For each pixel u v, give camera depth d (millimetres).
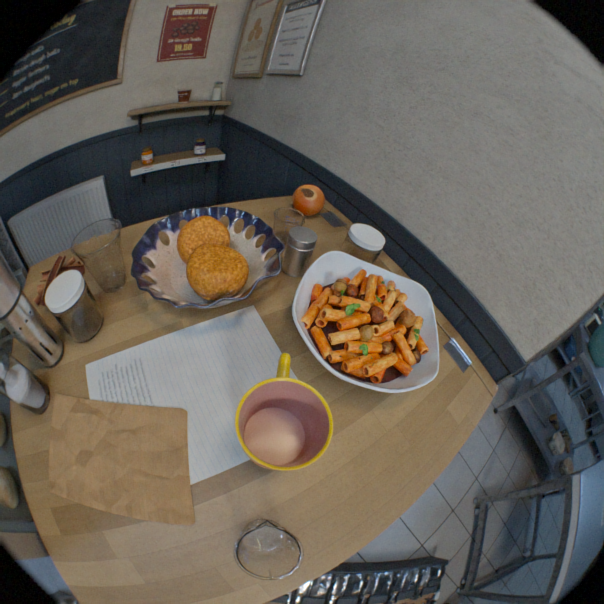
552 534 607
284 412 285
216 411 276
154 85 731
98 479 166
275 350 351
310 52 465
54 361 219
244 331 358
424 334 380
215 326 350
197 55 704
